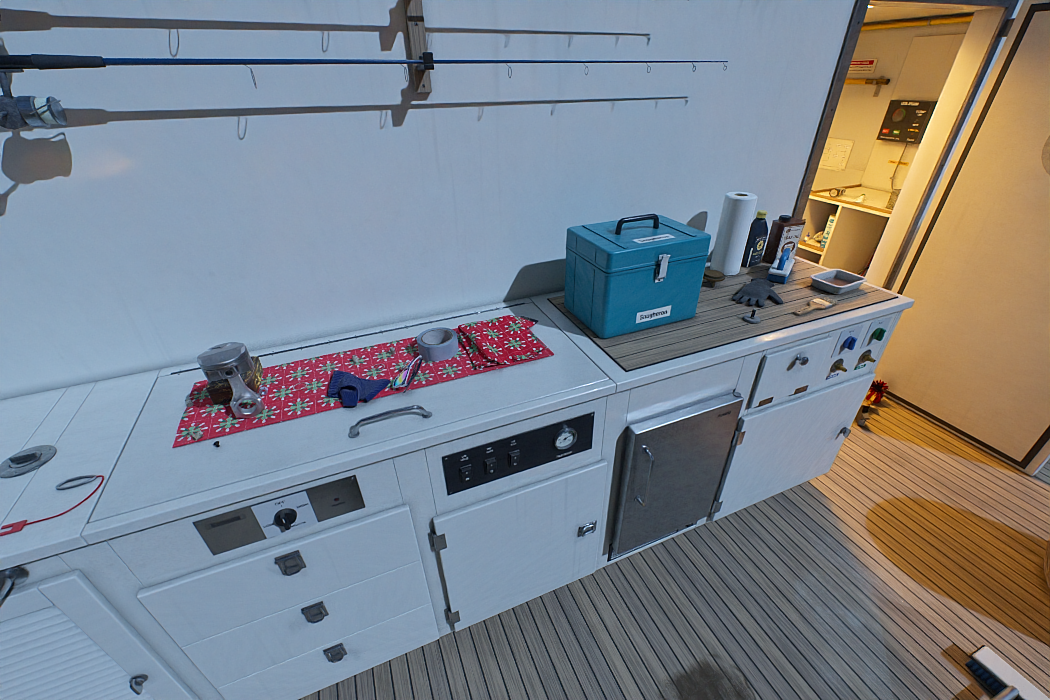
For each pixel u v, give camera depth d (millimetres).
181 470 895
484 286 1472
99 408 1068
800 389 1478
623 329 1294
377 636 1233
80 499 838
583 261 1276
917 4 1614
